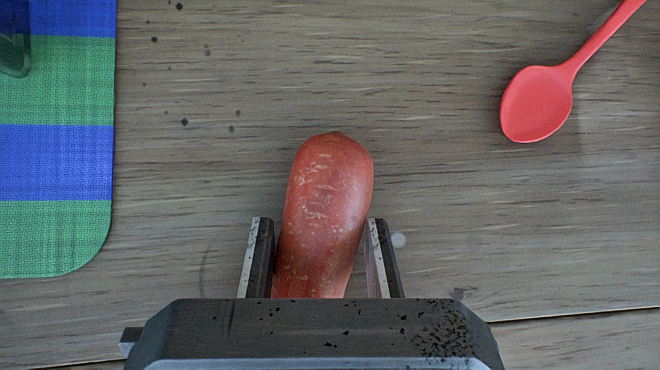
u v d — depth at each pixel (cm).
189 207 23.0
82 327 22.1
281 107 23.8
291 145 23.7
